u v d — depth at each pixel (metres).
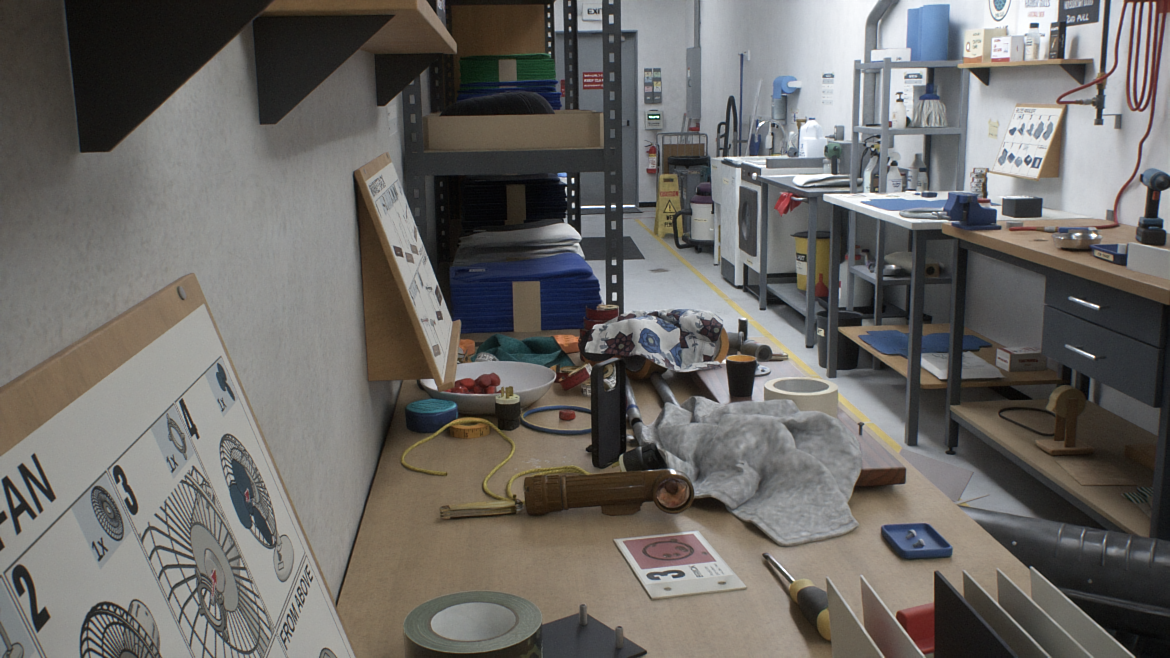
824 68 7.980
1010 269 5.208
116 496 0.458
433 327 1.699
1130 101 4.056
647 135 13.725
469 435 1.771
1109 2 4.173
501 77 3.966
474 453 1.700
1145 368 3.076
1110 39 4.310
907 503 1.468
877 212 4.799
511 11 4.640
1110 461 3.771
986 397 5.303
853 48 7.335
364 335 1.588
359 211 1.556
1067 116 4.649
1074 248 3.573
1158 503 3.062
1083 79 4.504
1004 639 0.921
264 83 0.902
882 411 5.107
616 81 2.362
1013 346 5.203
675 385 2.066
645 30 13.475
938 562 1.286
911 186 6.020
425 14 0.956
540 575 1.270
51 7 0.483
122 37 0.499
